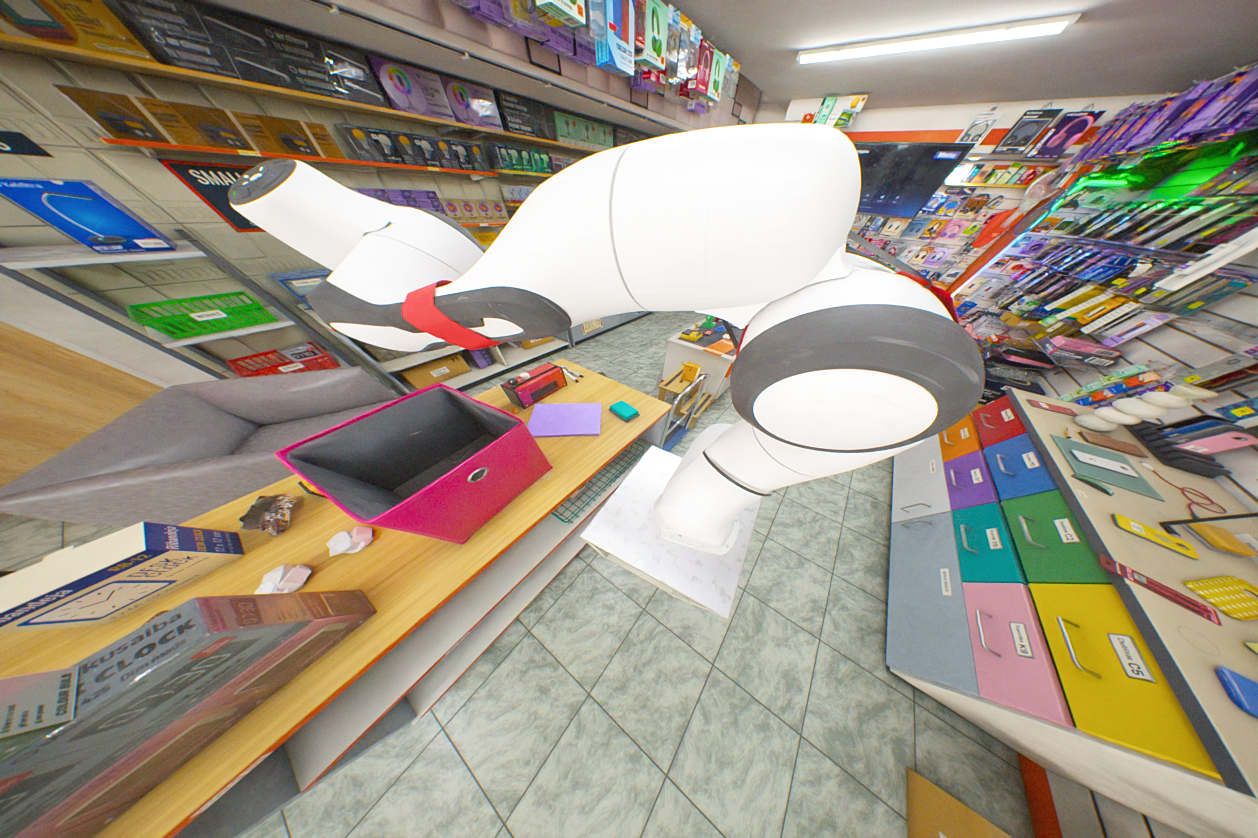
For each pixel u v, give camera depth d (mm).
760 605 1136
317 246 233
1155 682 509
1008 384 1644
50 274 993
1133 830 645
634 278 147
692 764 809
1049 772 790
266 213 203
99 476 794
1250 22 1099
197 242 1013
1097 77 1595
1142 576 610
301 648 370
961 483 1176
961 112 2151
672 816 740
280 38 999
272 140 1119
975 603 842
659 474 757
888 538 1399
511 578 787
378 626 439
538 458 616
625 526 634
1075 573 696
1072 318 1539
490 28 1107
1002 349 1762
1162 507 772
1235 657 508
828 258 128
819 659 1012
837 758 833
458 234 247
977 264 2837
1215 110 1090
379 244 219
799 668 989
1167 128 1281
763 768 811
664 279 142
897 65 1623
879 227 3070
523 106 1643
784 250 116
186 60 905
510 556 833
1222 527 731
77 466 822
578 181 130
